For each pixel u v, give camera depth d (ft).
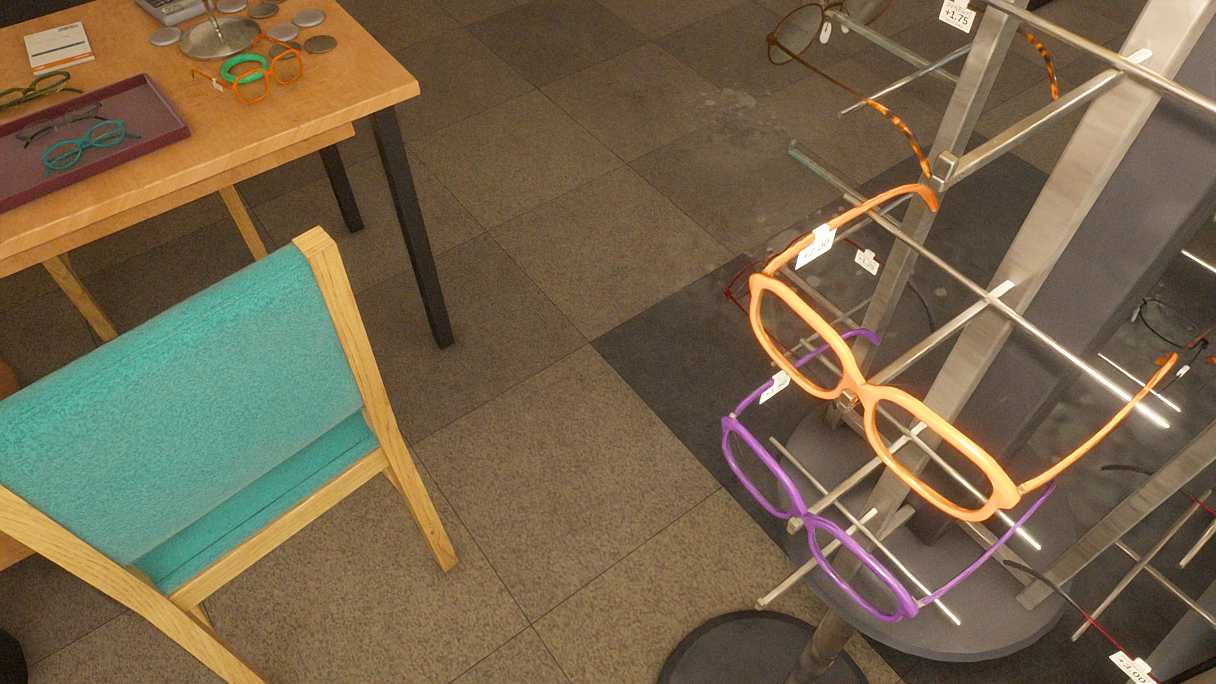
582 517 5.376
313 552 5.214
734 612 4.921
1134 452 5.697
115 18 4.828
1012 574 2.119
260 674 4.416
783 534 2.203
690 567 5.151
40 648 4.814
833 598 2.078
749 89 8.578
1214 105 0.782
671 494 5.486
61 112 4.163
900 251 1.811
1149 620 4.926
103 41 4.661
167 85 4.370
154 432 2.787
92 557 2.972
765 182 7.594
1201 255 6.973
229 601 5.004
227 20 4.697
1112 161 0.968
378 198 7.446
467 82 8.661
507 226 7.202
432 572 5.128
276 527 3.833
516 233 7.143
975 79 1.444
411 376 6.128
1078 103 0.814
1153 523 5.344
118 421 2.623
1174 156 1.161
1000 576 2.115
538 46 9.123
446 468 5.615
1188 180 1.160
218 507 3.679
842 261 6.921
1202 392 6.033
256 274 2.711
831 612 2.989
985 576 2.115
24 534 2.642
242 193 7.492
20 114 4.201
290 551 5.218
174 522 3.203
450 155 7.854
